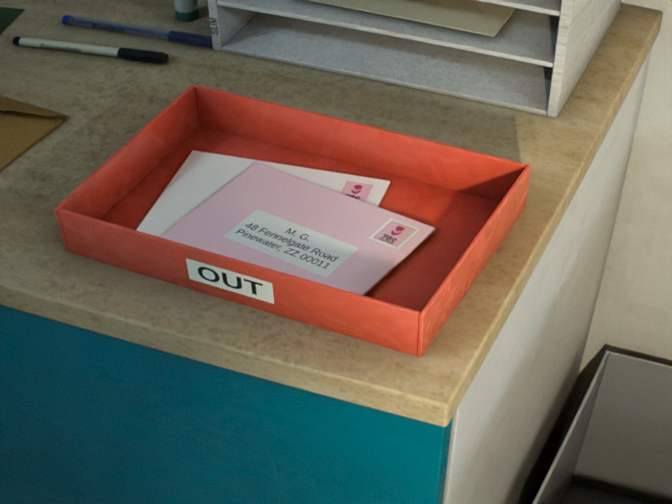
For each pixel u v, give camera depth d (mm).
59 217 859
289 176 934
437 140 978
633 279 1426
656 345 1502
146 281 866
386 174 943
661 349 1505
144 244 840
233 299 847
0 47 1090
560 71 958
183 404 937
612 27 1099
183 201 919
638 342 1510
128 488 1103
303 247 877
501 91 1018
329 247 877
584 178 1018
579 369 1591
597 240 1261
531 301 978
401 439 862
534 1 924
